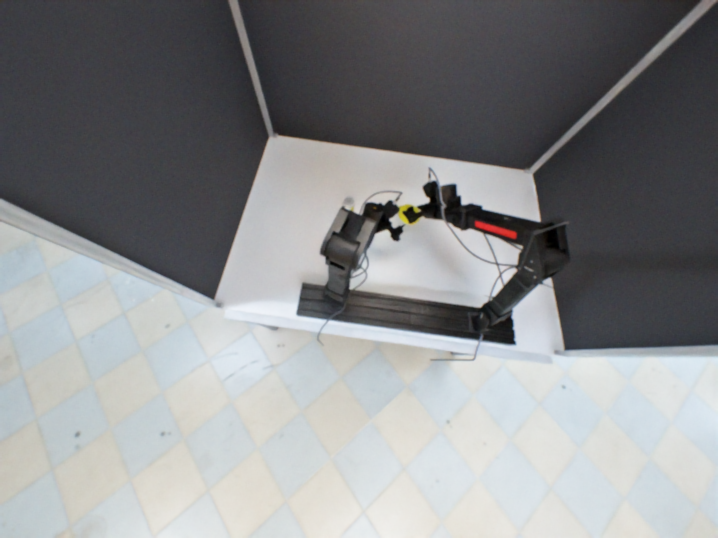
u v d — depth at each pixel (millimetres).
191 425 1408
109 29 417
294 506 1301
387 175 1124
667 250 631
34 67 332
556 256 520
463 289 943
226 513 1277
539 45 740
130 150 485
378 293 878
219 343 1573
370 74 875
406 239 1009
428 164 1160
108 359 1508
